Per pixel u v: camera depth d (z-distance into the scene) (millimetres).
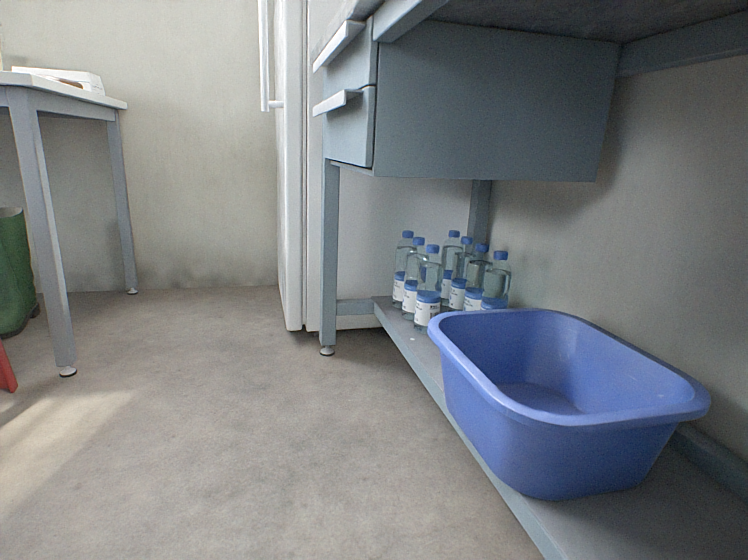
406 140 733
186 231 1810
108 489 794
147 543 693
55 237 1073
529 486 579
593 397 766
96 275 1774
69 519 730
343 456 903
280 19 1234
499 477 613
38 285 1733
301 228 1308
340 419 1024
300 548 695
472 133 757
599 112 805
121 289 1813
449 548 707
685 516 571
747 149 649
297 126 1220
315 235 1322
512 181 1237
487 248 1080
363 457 903
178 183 1750
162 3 1569
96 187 1684
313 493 805
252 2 1635
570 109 790
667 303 781
